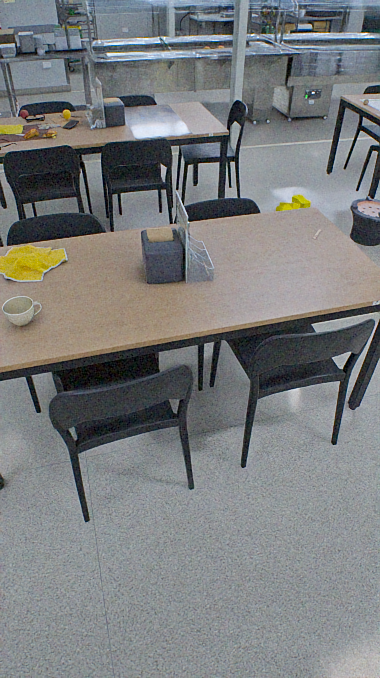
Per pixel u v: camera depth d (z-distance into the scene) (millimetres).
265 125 5610
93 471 2033
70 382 1820
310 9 7516
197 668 1479
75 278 1865
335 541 1801
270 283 1845
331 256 2000
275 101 5969
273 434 2187
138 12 8773
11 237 2124
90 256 1989
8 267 1912
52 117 3473
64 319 1672
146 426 1669
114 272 1898
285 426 2222
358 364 2537
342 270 1919
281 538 1811
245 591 1662
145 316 1687
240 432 2195
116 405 1423
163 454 2102
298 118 5846
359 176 4470
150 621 1586
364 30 9557
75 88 6947
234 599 1642
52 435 2175
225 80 5158
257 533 1827
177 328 1638
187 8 8935
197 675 1464
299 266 1939
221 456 2095
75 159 2965
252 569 1722
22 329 1630
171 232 1846
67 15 7200
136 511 1895
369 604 1625
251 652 1514
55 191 3122
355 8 9030
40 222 2153
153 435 2180
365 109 3723
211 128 3272
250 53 4785
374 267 1939
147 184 3206
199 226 2189
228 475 2023
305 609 1615
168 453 2106
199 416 2266
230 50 4872
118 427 1658
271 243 2077
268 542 1799
